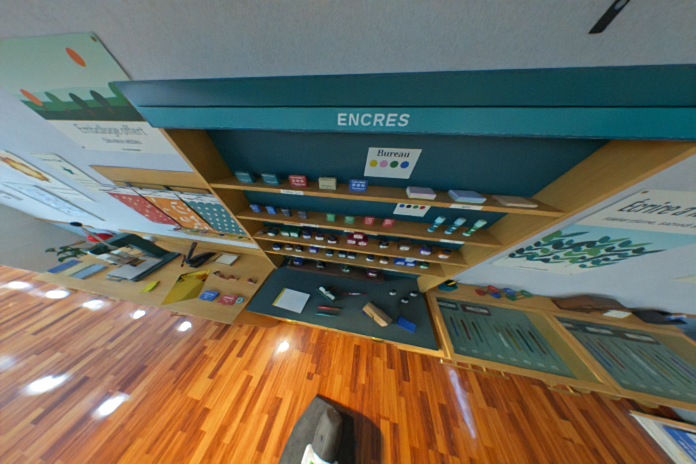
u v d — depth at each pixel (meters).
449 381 1.210
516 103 0.235
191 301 0.973
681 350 0.840
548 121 0.245
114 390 1.134
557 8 0.238
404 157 0.447
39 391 1.122
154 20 0.324
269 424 1.017
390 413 1.067
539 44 0.266
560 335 0.830
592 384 0.667
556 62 0.278
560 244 0.624
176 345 1.375
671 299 0.803
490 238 0.564
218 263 1.223
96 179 0.849
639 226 0.500
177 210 0.818
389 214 0.647
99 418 1.024
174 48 0.354
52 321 1.522
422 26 0.272
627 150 0.314
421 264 0.834
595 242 0.584
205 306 0.947
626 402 1.133
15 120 0.611
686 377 0.767
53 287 1.839
